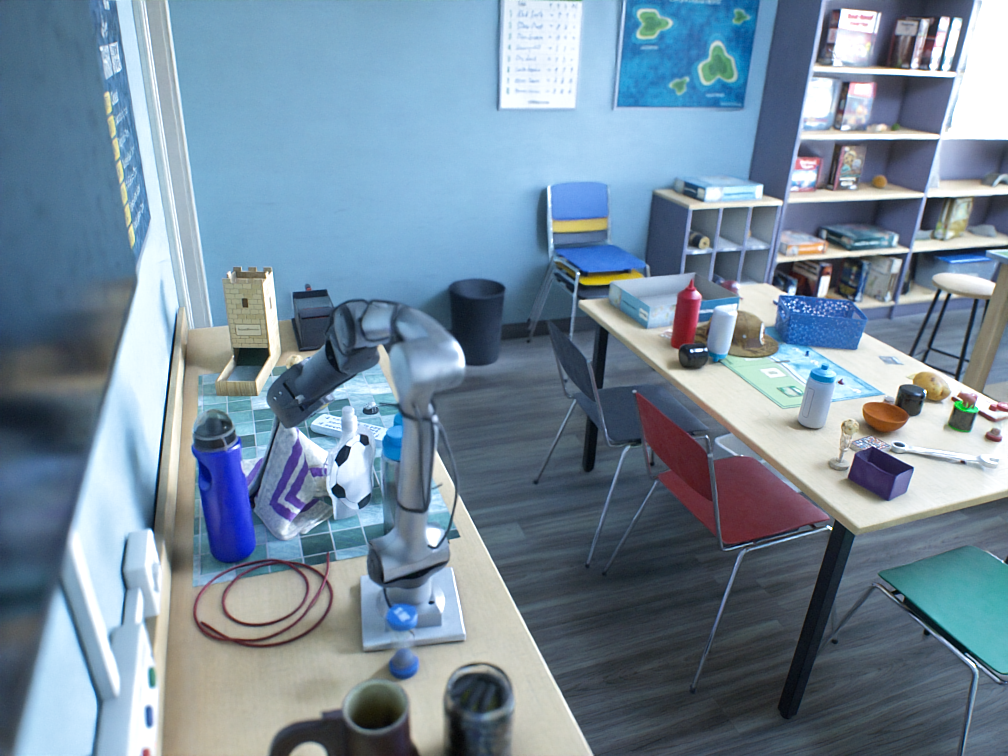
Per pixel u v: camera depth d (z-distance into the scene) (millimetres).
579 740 952
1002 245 5201
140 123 1747
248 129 3455
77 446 528
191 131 3377
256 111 3433
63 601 678
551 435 3421
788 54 4025
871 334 4682
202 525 1324
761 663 2225
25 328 439
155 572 969
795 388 2234
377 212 3834
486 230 4079
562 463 3209
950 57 4181
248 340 1868
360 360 1105
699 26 3950
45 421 457
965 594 1863
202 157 3441
